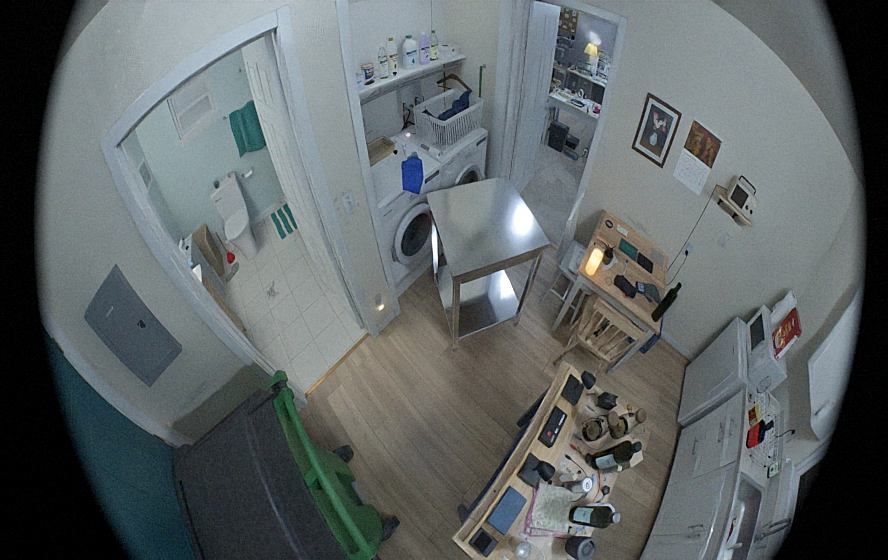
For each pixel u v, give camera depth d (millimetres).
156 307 550
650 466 1221
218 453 519
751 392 642
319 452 961
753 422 494
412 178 1882
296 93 865
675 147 1322
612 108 1601
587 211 2163
